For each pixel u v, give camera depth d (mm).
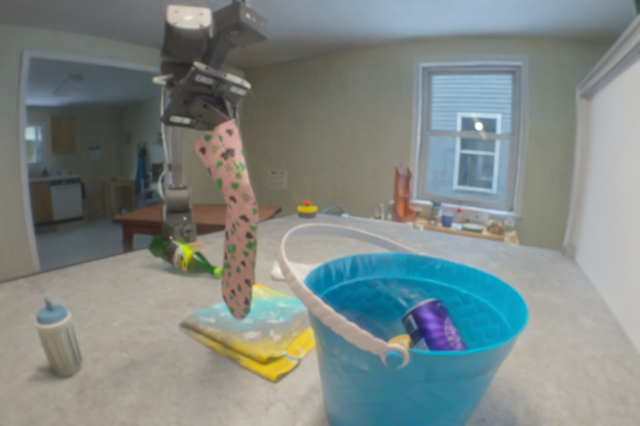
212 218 2181
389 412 226
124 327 467
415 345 331
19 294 502
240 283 416
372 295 415
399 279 416
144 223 2046
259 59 3119
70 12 1505
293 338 486
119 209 5647
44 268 2676
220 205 2761
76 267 699
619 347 384
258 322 521
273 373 383
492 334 305
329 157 3068
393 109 2619
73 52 1889
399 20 2009
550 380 346
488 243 1118
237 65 3321
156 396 324
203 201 3380
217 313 534
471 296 356
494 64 2111
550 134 1924
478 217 2235
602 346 399
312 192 3247
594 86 722
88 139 5368
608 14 1194
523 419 287
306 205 1504
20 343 352
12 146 1638
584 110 850
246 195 344
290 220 1437
